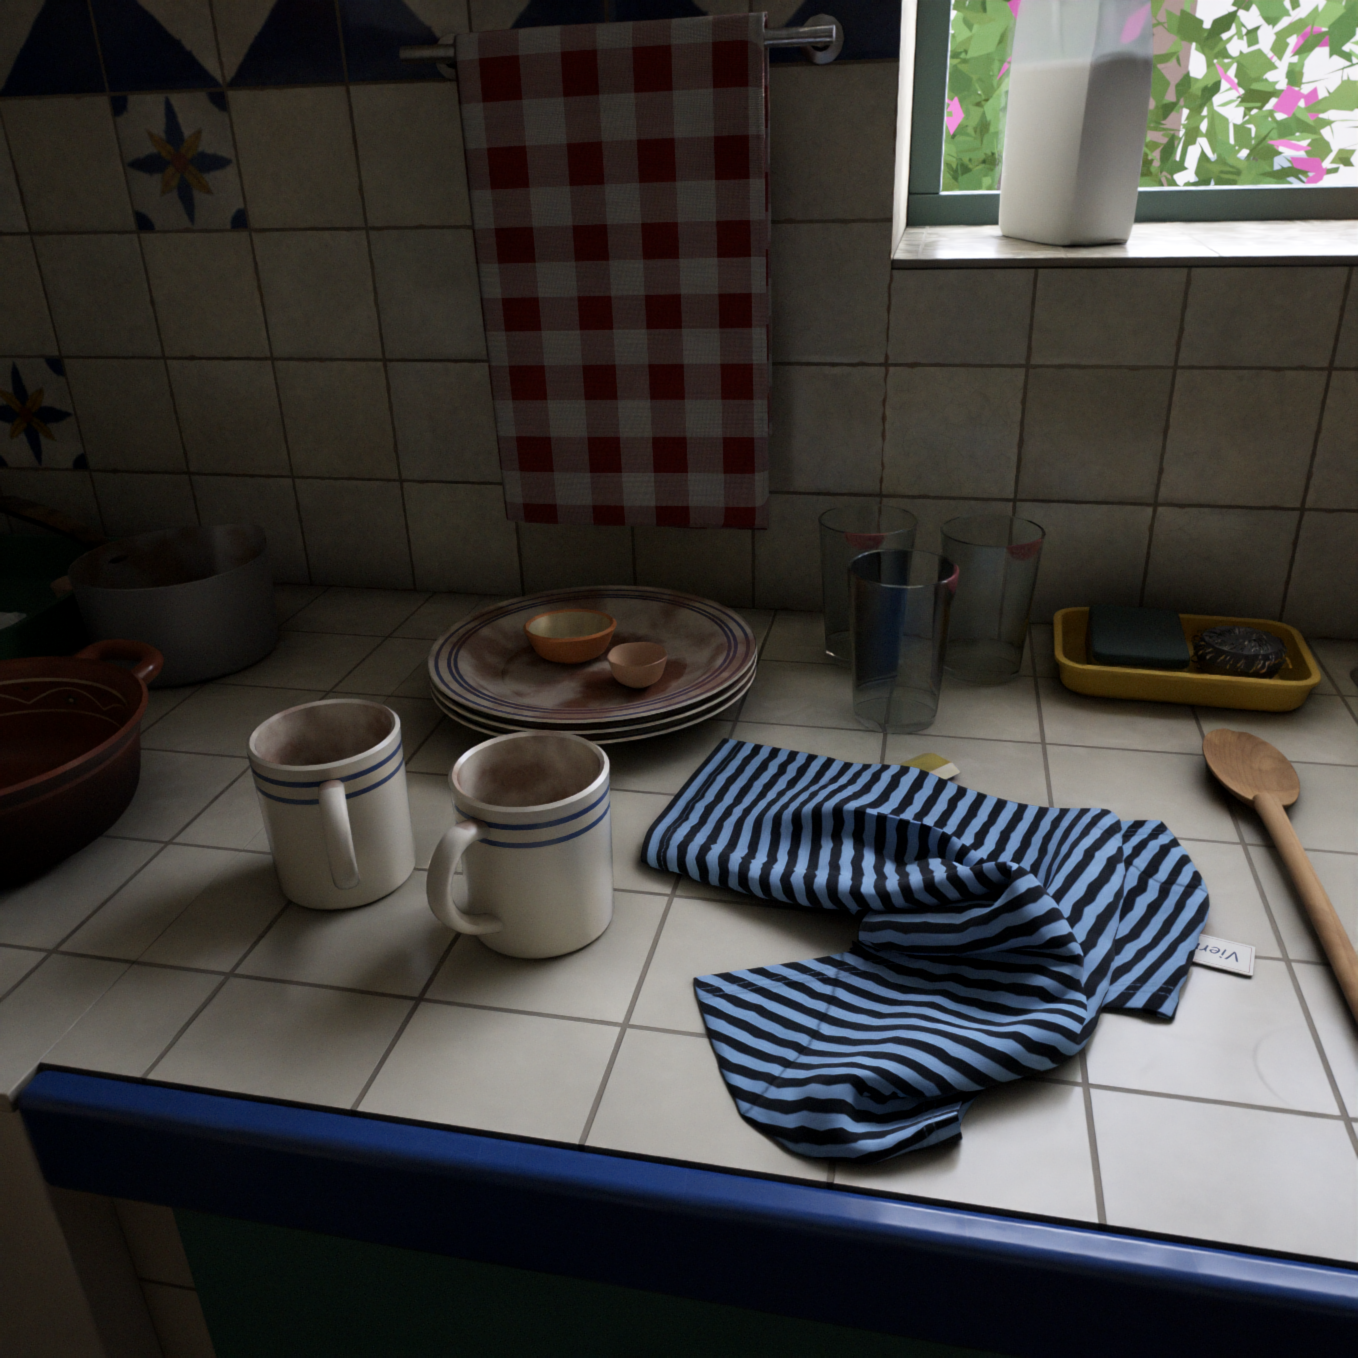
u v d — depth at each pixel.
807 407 0.948
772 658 0.938
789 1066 0.533
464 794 0.585
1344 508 0.893
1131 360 0.881
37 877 0.697
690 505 0.924
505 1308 0.551
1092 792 0.743
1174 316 0.862
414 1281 0.557
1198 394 0.881
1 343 1.081
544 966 0.609
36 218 1.021
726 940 0.623
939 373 0.915
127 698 0.754
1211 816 0.714
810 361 0.932
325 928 0.644
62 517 1.016
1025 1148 0.494
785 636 0.976
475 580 1.079
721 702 0.820
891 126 0.850
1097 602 0.964
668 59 0.797
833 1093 0.500
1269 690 0.816
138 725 0.719
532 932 0.603
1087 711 0.841
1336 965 0.573
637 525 0.938
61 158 0.993
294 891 0.656
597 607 0.956
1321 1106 0.509
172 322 1.035
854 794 0.718
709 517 0.925
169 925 0.651
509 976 0.603
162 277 1.019
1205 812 0.718
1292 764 0.766
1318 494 0.893
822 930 0.628
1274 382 0.867
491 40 0.818
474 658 0.878
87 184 0.998
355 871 0.610
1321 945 0.604
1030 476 0.933
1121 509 0.929
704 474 0.911
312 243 0.978
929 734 0.818
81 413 1.094
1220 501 0.911
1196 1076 0.527
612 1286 0.528
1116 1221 0.460
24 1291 0.611
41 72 0.966
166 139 0.967
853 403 0.938
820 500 0.978
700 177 0.822
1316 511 0.898
